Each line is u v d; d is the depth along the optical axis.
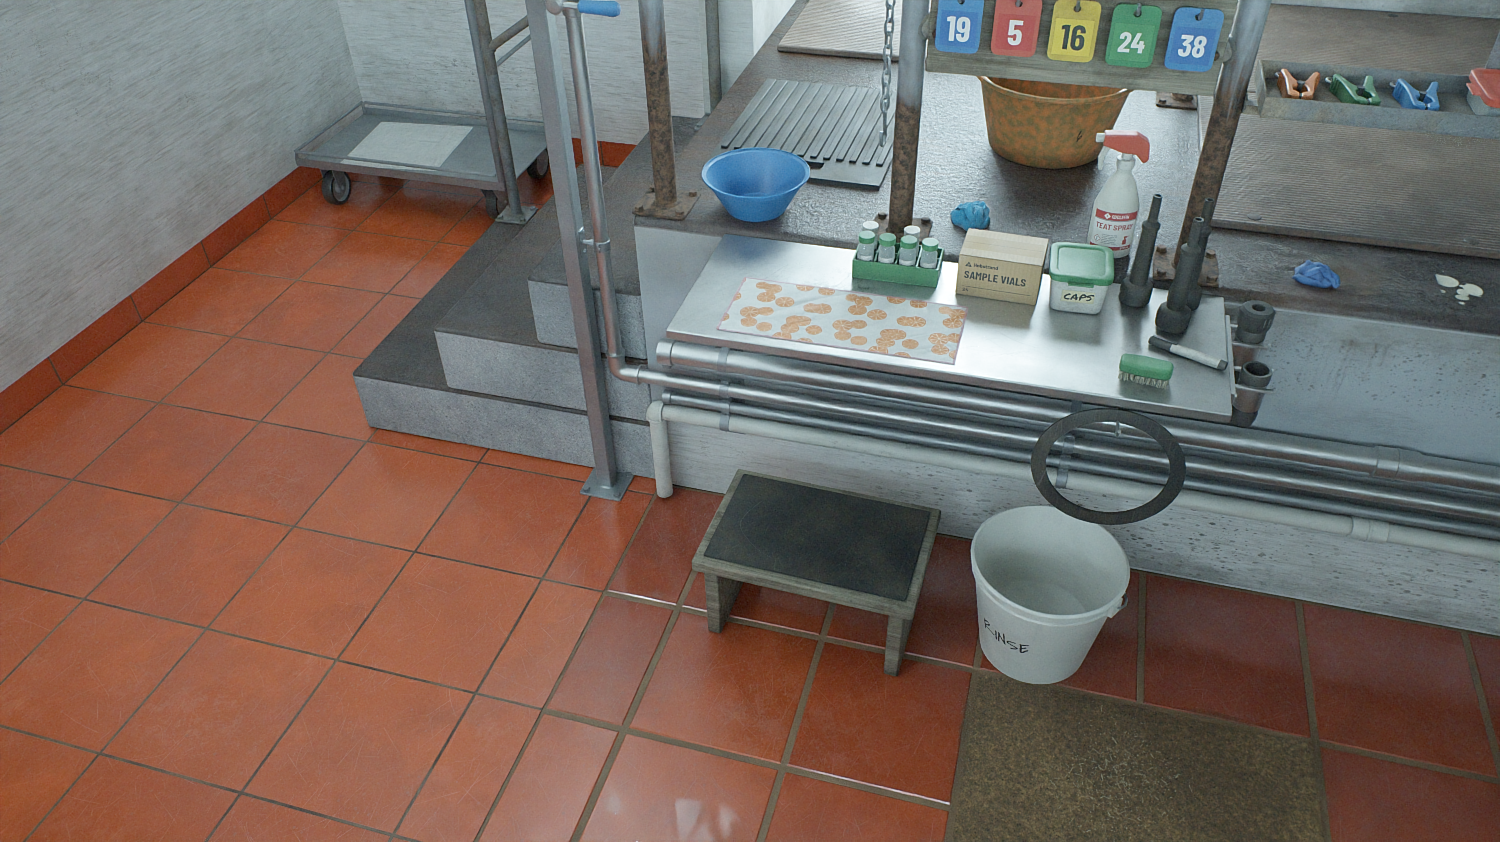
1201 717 2.196
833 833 2.021
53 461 2.886
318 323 3.363
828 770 2.123
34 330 3.029
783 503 2.362
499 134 3.287
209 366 3.201
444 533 2.647
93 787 2.130
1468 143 2.436
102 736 2.220
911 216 2.186
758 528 2.305
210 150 3.551
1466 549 2.153
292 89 3.879
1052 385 1.840
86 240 3.147
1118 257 2.124
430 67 4.097
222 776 2.142
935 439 2.377
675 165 2.479
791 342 1.953
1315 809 2.037
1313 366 2.073
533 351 2.617
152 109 3.299
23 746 2.206
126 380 3.157
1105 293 1.966
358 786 2.118
